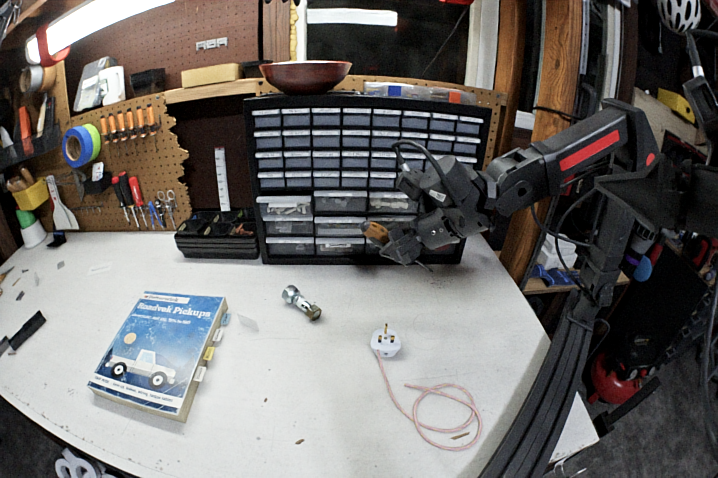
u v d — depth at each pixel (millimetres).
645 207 159
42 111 548
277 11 634
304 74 475
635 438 820
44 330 442
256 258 740
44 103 545
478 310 601
